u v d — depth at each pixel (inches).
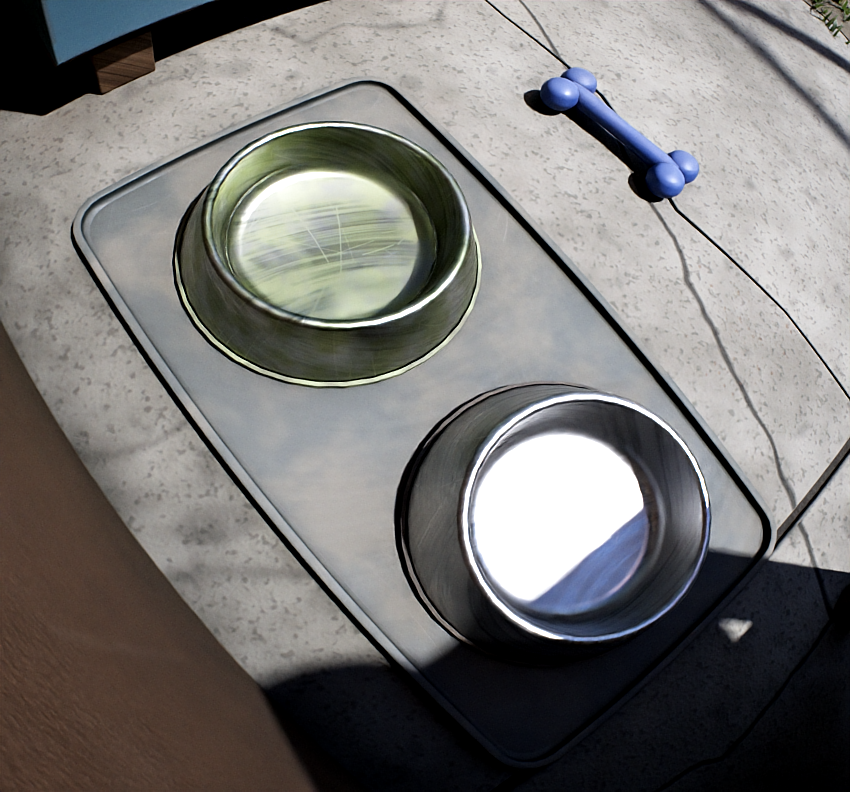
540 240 18.11
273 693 13.41
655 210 19.93
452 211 15.75
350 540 14.74
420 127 18.58
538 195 18.97
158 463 14.39
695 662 15.82
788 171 22.61
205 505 14.38
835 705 16.36
